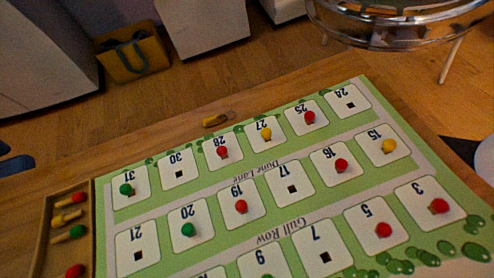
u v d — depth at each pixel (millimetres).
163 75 1838
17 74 1504
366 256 413
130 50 1672
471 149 669
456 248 407
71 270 462
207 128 619
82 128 1671
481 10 887
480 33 1651
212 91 1699
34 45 1418
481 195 467
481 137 1303
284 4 1743
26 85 1559
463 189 449
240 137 561
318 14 1039
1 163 1007
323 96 591
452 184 455
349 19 930
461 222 424
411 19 853
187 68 1845
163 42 2035
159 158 560
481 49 1586
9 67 1470
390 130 524
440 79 1471
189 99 1687
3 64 1455
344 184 478
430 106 1429
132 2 1840
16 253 522
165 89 1762
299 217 457
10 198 587
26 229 544
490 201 461
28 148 1637
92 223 508
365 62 663
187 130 623
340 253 420
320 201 467
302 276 410
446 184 456
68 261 492
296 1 1758
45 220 529
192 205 494
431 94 1468
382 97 568
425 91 1484
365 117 547
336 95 587
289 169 507
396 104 585
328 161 505
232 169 523
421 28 878
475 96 1426
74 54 1583
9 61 1449
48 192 582
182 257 448
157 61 1796
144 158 596
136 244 470
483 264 396
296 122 563
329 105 575
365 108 559
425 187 457
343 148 516
